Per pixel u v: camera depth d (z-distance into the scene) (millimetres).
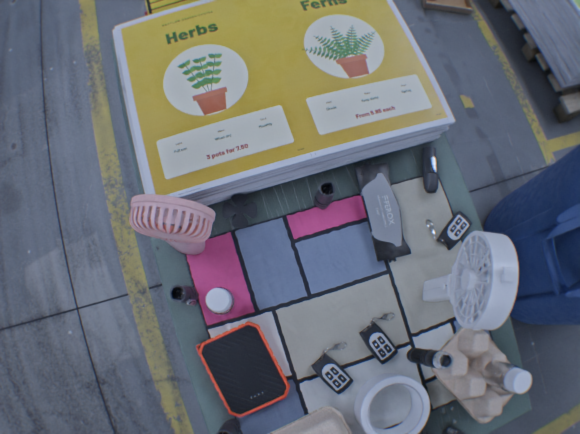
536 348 1365
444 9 1621
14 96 1518
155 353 1344
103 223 1424
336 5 669
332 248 671
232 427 570
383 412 623
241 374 608
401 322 651
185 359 635
